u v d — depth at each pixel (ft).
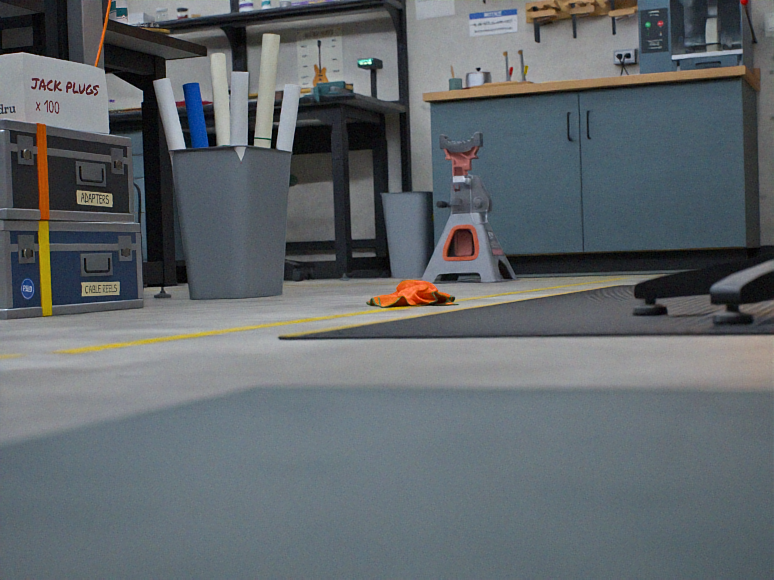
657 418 2.258
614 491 1.585
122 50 12.390
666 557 1.235
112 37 11.925
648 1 19.342
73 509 1.589
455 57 22.091
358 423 2.332
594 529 1.371
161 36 12.362
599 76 21.179
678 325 4.956
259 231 11.838
